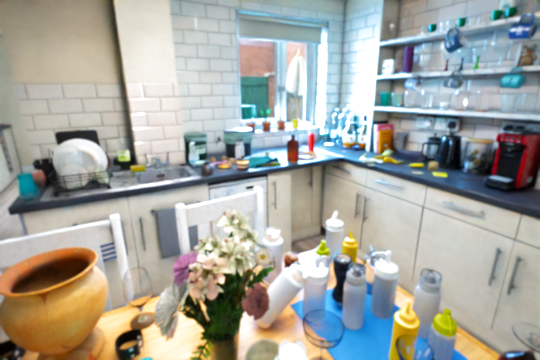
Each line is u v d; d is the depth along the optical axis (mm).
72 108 2028
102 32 2008
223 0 2326
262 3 2491
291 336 854
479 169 1882
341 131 2823
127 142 2250
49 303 642
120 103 2161
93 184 1690
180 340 845
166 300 566
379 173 2132
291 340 841
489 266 1566
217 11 2325
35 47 1861
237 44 2468
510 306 1506
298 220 2741
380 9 2291
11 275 695
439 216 1774
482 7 1874
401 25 2386
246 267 578
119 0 1804
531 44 1690
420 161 2237
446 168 2014
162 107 2072
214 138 2584
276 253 1024
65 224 1575
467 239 1647
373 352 794
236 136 2373
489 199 1500
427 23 2197
